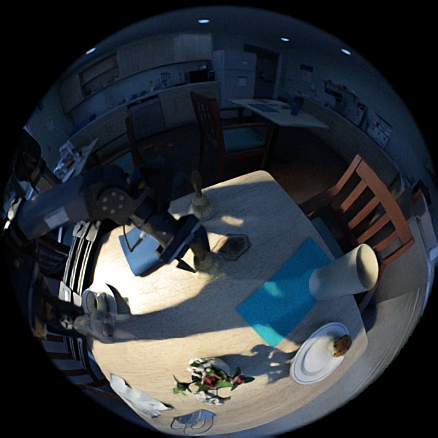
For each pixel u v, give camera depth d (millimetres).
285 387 164
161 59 1047
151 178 201
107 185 137
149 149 1963
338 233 1218
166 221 239
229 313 304
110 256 366
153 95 1535
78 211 120
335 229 1242
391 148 931
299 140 2179
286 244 393
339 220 662
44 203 72
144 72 1265
